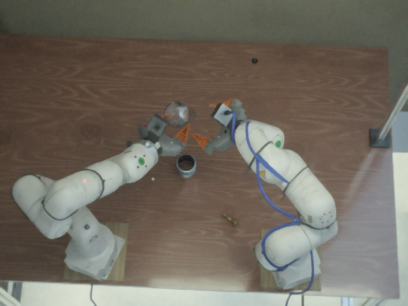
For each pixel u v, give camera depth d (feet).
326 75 7.890
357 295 7.043
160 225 7.321
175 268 7.164
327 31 9.014
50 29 9.261
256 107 7.768
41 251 7.245
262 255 5.906
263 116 7.729
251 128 5.735
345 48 8.004
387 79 7.862
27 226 7.339
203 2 8.553
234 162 7.549
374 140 7.570
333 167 7.513
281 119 7.714
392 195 7.396
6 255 7.236
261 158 5.558
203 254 7.209
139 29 9.166
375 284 7.078
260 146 5.624
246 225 7.308
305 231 5.614
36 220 5.743
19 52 8.048
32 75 7.945
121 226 7.289
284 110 7.750
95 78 7.920
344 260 7.166
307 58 7.967
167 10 8.742
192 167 7.537
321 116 7.719
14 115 7.777
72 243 6.980
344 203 7.374
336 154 7.563
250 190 7.438
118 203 7.410
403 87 6.567
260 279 7.082
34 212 5.742
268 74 7.905
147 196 7.432
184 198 7.418
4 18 9.069
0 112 7.793
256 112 7.747
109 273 7.121
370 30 8.950
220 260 7.185
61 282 7.131
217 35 9.215
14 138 7.683
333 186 7.440
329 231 5.618
